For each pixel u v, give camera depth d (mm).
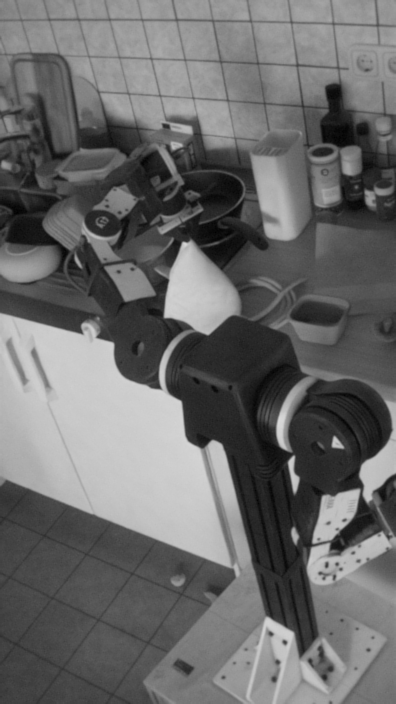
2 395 2293
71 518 2609
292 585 1386
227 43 1959
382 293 1682
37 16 2206
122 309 1245
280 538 1316
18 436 2401
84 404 2092
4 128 2554
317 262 1800
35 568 2488
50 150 2413
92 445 2203
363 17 1741
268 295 1755
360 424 1011
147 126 2257
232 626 1678
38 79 2313
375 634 1592
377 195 1843
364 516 1150
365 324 1628
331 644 1595
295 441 1051
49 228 1943
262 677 1545
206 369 1080
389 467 1652
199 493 2074
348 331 1623
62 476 2415
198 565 2388
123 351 1217
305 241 1876
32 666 2238
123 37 2105
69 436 2239
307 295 1638
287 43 1876
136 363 1200
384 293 1681
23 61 2313
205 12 1934
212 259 1888
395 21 1709
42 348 2029
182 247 1658
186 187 2066
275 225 1872
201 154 2222
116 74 2196
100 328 1841
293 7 1810
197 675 1611
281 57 1908
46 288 1940
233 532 2130
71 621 2325
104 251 1286
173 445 1996
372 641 1582
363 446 1010
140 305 1218
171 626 2255
